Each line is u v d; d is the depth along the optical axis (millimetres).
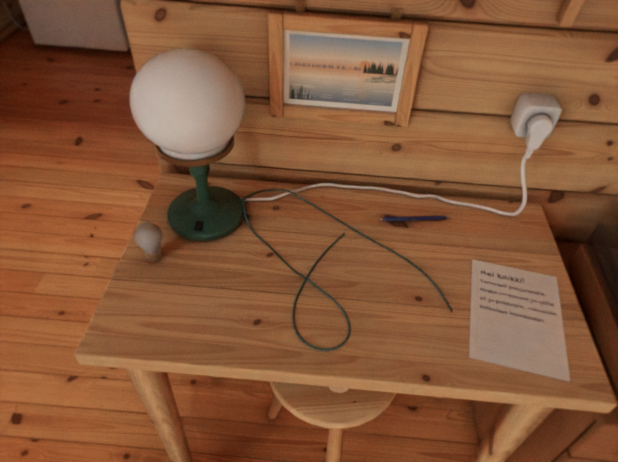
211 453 1342
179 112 697
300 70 864
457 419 1440
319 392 1010
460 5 776
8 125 2386
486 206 1004
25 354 1528
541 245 932
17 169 2157
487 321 800
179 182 1015
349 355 746
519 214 991
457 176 1012
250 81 895
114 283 823
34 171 2152
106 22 2772
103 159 2234
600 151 946
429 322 795
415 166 1002
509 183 1015
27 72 2754
